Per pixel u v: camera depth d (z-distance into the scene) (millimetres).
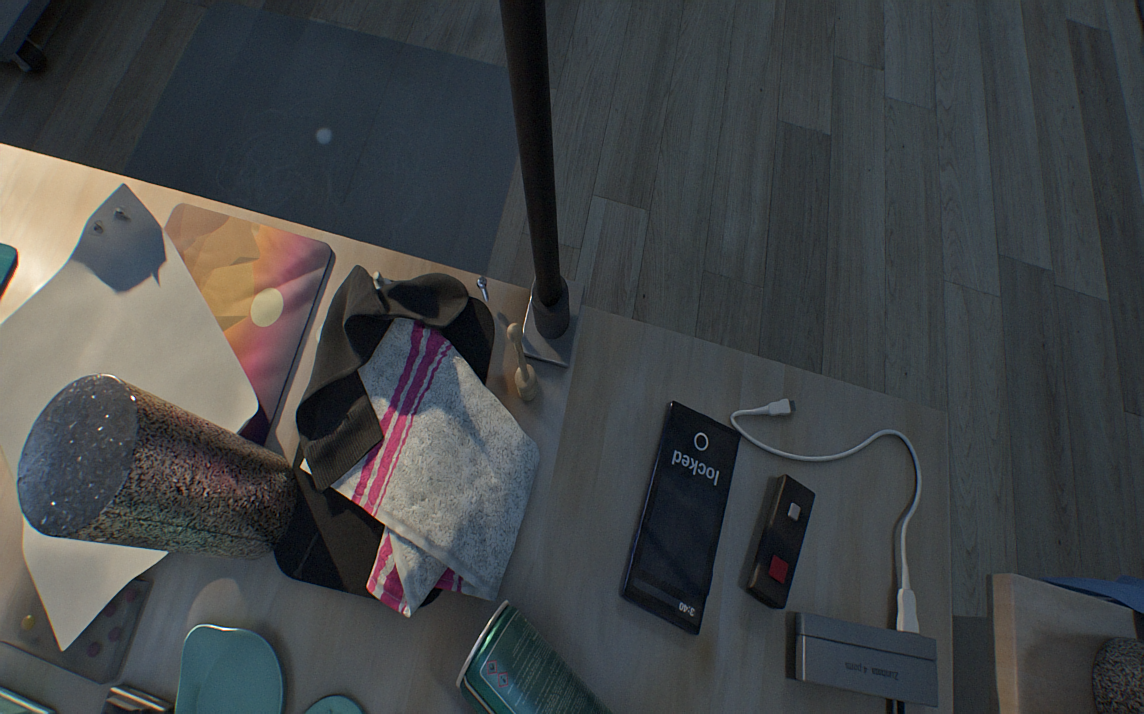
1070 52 1636
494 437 415
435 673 389
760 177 1439
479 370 453
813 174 1449
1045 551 1176
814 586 416
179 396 438
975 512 1197
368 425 425
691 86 1522
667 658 398
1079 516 1202
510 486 407
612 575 413
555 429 445
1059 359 1317
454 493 392
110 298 464
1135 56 1648
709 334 1299
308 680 384
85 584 378
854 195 1435
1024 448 1245
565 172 1420
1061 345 1329
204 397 439
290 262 478
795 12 1627
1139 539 1191
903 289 1356
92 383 273
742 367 467
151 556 392
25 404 433
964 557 1167
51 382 440
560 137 1453
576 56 1539
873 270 1369
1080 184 1482
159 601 395
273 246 483
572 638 399
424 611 401
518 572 411
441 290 466
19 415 430
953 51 1609
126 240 474
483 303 471
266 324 460
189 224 486
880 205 1429
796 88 1537
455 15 1570
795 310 1327
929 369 1294
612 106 1491
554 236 347
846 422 456
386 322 431
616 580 412
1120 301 1375
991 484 1217
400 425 415
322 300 471
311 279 474
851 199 1430
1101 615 407
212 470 320
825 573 419
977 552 1171
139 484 268
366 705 381
